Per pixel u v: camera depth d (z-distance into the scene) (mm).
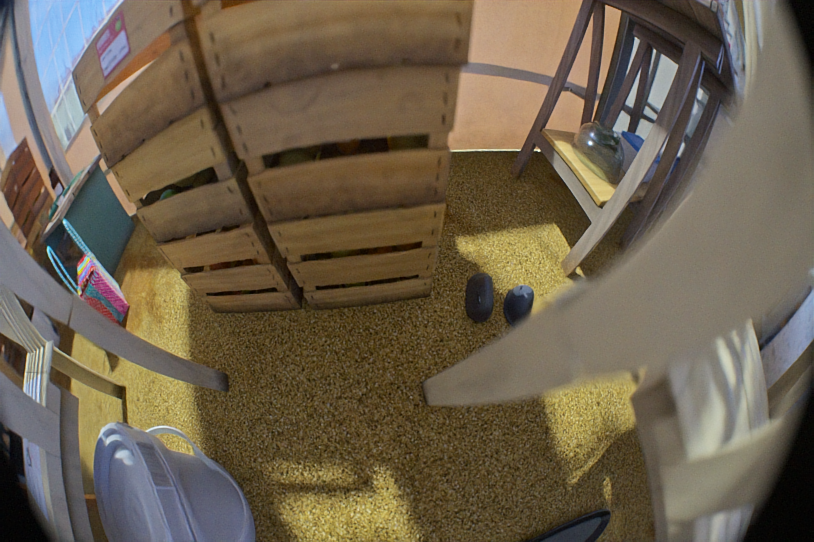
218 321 500
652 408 79
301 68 199
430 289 541
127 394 275
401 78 233
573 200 779
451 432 375
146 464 88
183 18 125
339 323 525
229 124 226
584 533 145
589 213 504
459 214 731
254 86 198
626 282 58
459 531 240
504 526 229
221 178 286
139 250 631
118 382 279
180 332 458
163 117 185
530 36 626
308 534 227
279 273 438
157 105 171
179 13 119
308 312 538
